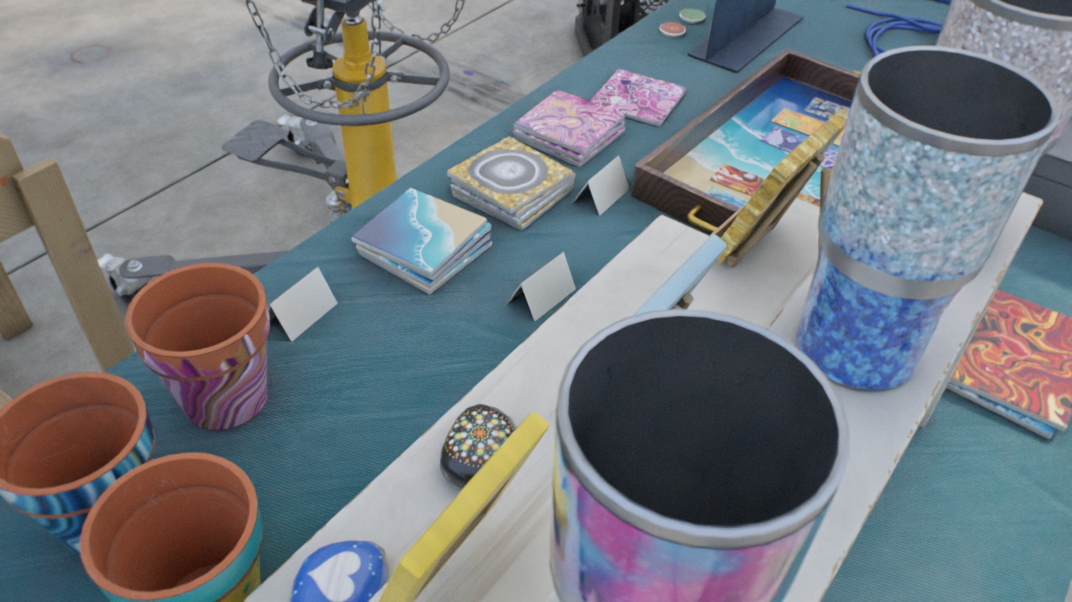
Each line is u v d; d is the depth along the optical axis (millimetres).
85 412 675
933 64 442
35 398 650
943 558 695
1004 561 695
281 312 837
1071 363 831
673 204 992
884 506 729
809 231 734
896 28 1360
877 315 459
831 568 419
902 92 452
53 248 1313
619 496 241
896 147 395
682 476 352
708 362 308
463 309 885
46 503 591
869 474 459
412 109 1592
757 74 1156
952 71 442
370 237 913
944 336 535
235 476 601
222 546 656
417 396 801
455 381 815
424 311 881
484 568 502
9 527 693
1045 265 959
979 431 789
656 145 1109
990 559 696
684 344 304
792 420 295
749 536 235
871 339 471
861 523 438
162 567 639
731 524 346
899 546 702
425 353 840
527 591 493
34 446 657
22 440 651
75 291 1376
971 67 437
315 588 544
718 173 1049
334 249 947
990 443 780
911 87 451
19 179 1224
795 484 300
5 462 632
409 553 380
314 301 865
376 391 804
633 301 783
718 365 307
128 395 657
